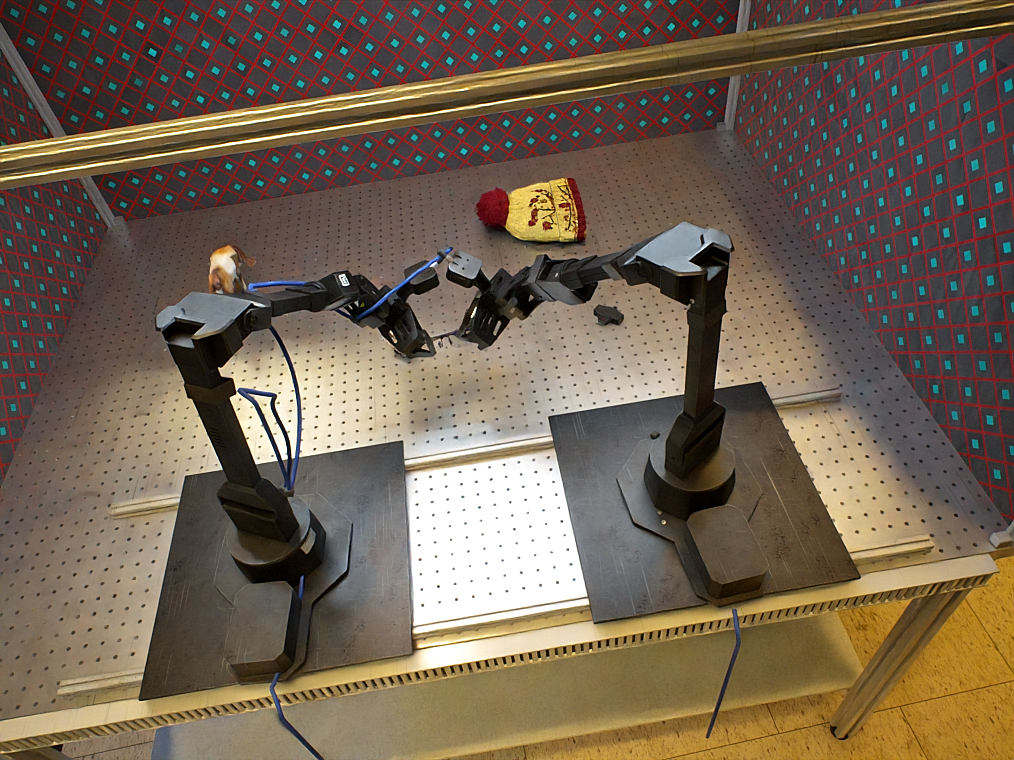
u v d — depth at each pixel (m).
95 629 1.106
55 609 1.135
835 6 1.316
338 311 1.156
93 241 1.774
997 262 1.014
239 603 1.023
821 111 1.426
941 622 1.264
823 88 1.405
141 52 1.584
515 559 1.118
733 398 1.257
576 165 1.848
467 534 1.156
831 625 1.689
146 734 1.902
